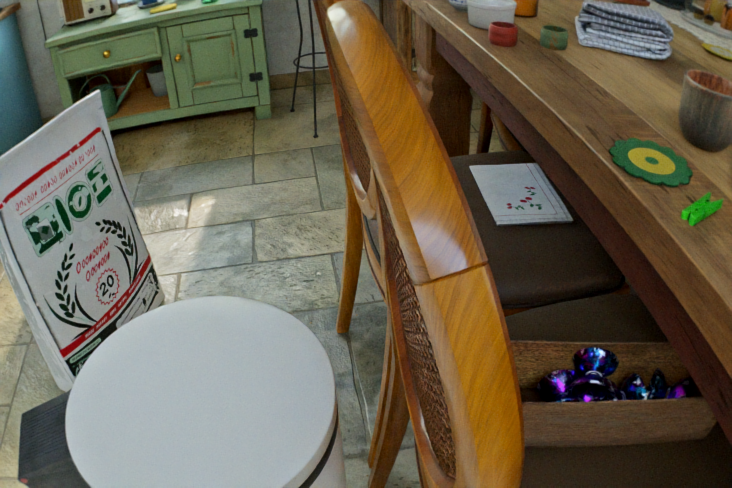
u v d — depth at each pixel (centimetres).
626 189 49.8
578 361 63.4
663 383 61.3
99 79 256.4
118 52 215.1
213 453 49.8
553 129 63.8
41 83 252.8
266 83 239.0
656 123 61.0
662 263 45.2
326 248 172.8
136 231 140.3
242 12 216.8
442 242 24.7
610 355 61.3
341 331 144.5
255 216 188.4
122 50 215.0
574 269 89.7
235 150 227.4
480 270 24.9
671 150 54.3
